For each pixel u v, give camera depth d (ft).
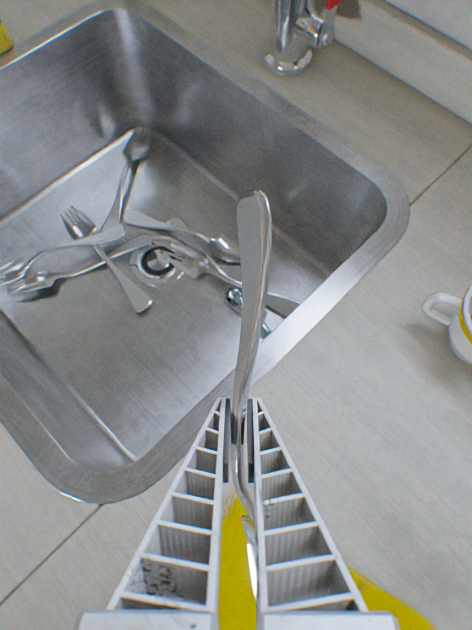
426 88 1.401
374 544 0.923
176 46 1.537
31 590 0.891
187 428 1.011
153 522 0.378
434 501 0.954
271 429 0.490
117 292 1.717
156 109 1.914
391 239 1.206
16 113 1.603
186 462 0.443
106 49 1.692
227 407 0.529
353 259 1.182
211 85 1.537
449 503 0.953
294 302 1.647
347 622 0.297
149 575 0.359
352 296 1.145
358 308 1.132
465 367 1.071
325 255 1.704
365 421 1.021
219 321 1.669
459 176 1.295
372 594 0.861
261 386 1.053
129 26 1.635
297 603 0.317
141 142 2.001
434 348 1.090
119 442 1.497
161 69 1.693
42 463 0.982
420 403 1.037
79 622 0.297
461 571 0.903
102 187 1.913
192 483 0.439
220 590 0.872
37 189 1.874
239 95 1.465
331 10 1.246
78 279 1.740
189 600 0.365
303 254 1.780
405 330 1.108
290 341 1.092
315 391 1.049
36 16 1.578
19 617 0.873
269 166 1.596
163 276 1.742
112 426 1.519
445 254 1.193
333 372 1.066
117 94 1.857
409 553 0.916
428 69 1.354
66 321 1.670
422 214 1.244
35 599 0.885
